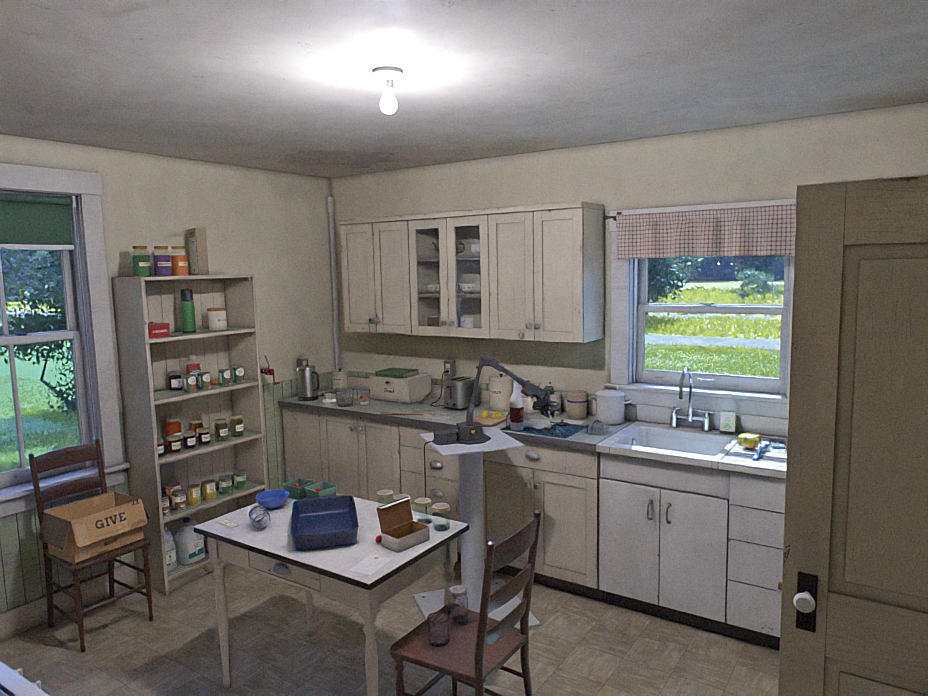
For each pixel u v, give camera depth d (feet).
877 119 10.412
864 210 5.285
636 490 11.204
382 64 7.595
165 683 9.938
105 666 10.402
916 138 10.165
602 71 8.063
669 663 10.159
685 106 9.976
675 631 11.035
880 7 6.195
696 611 10.862
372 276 15.154
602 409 12.747
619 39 6.923
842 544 5.675
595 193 13.098
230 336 14.549
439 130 11.335
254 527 9.368
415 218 14.252
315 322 16.790
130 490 12.924
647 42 7.036
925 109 10.065
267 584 13.004
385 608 11.988
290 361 16.174
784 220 11.054
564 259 12.507
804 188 5.500
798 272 5.594
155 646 10.929
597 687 9.622
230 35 6.555
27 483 11.655
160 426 13.398
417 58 7.405
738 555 10.388
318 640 11.000
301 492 10.425
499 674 9.978
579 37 6.835
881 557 5.506
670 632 11.009
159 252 13.239
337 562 8.191
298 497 10.417
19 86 8.157
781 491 9.933
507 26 6.475
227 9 5.904
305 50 7.052
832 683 5.842
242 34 6.535
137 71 7.656
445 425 13.169
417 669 10.147
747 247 11.404
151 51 6.977
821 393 5.600
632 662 10.205
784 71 8.234
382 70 7.665
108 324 12.402
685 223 11.943
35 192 11.412
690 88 8.945
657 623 11.292
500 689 9.625
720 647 10.550
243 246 14.884
